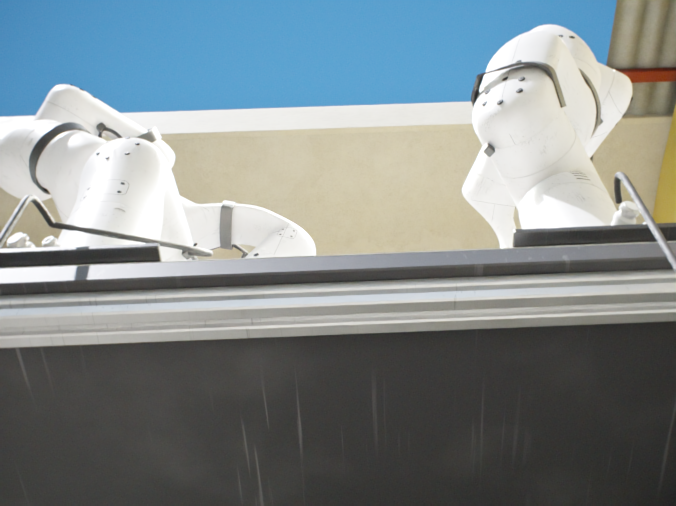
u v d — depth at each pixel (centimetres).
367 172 310.8
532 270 70.6
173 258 102.7
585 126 105.6
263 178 311.2
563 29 118.2
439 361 75.3
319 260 71.5
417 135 303.7
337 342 74.0
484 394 77.4
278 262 71.5
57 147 106.4
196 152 305.4
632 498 84.7
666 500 84.9
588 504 85.0
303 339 73.7
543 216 87.5
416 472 82.2
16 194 121.6
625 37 285.0
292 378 76.0
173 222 101.5
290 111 313.3
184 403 77.2
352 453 80.8
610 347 74.9
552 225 85.2
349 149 305.9
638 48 287.8
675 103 301.2
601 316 69.2
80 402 76.9
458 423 79.1
